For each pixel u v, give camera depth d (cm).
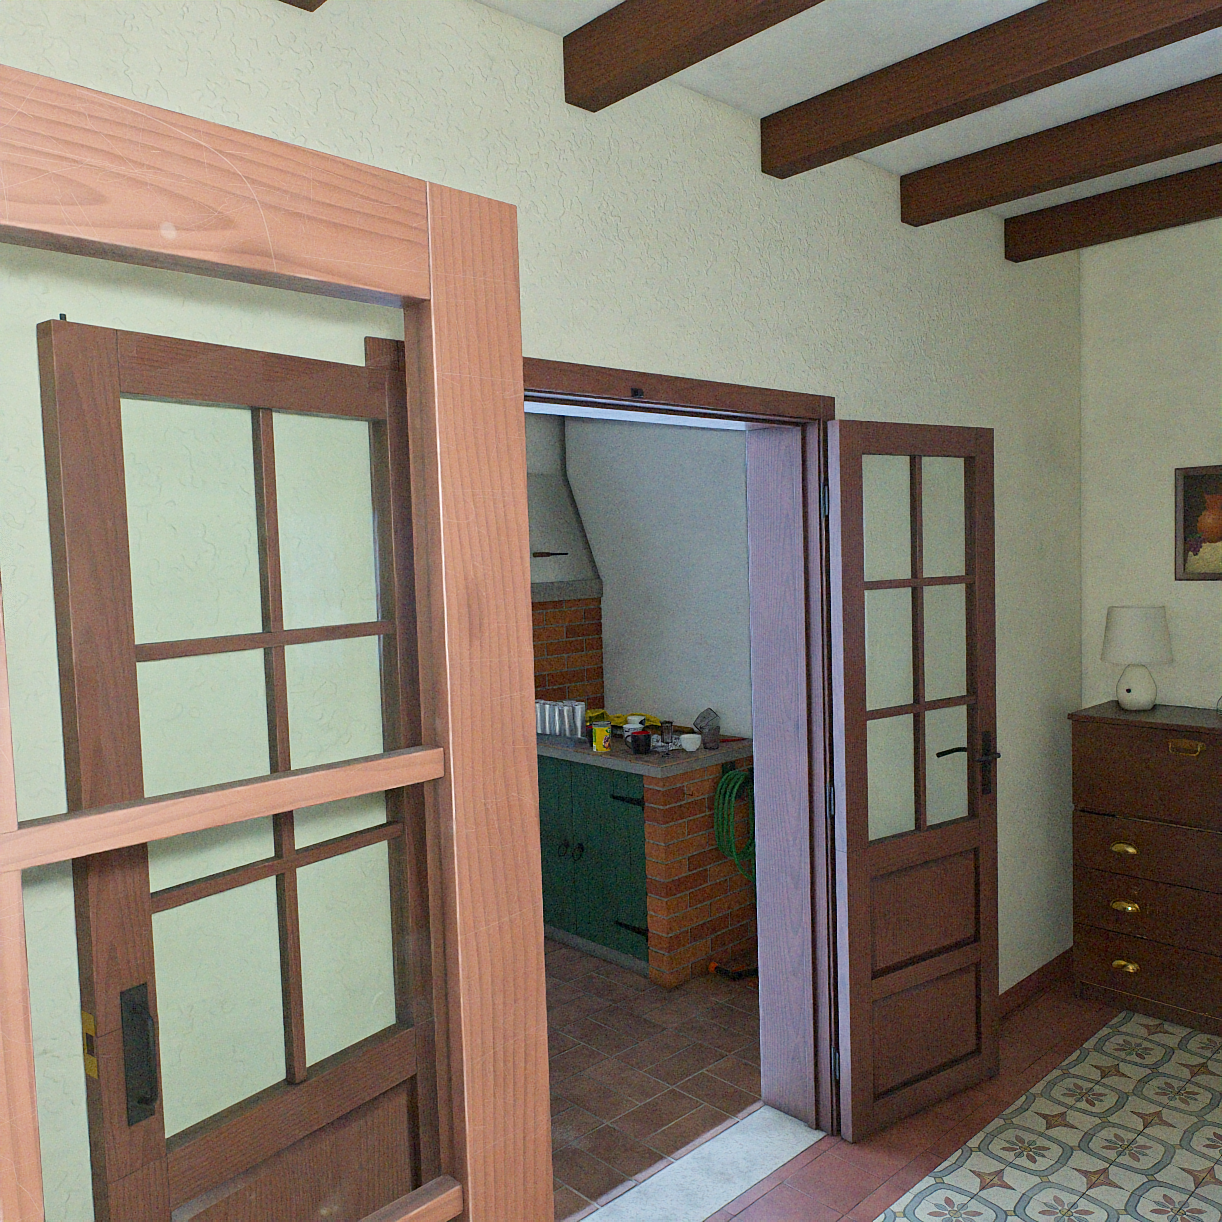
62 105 60.5
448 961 83.5
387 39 195.4
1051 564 396.1
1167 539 391.0
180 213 65.5
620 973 424.5
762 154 270.8
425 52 201.1
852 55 237.4
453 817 81.7
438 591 81.0
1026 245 358.3
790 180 280.3
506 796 85.4
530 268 220.0
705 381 256.7
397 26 196.8
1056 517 398.2
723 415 271.1
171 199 65.1
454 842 81.9
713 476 454.3
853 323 302.2
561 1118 317.8
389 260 76.4
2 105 58.3
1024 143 288.7
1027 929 389.3
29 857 60.8
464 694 82.1
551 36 222.5
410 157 199.4
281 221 70.3
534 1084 88.3
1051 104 268.1
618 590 503.2
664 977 408.5
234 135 67.9
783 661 305.3
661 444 475.8
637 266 241.6
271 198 69.8
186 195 65.7
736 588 448.9
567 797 445.4
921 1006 313.0
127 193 63.2
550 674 491.0
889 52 236.5
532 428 509.3
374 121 193.9
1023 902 386.5
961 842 320.2
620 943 426.8
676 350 251.3
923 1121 309.7
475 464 82.4
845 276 298.9
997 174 294.8
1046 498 391.8
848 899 293.7
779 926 313.0
